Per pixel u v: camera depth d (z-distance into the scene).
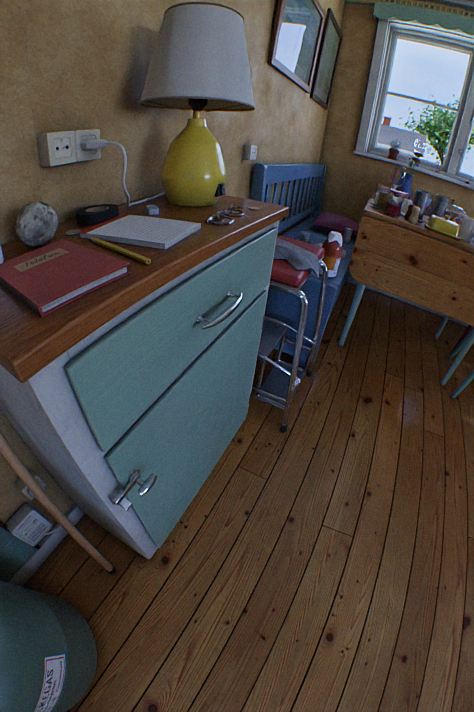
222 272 0.453
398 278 1.165
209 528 0.797
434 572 0.677
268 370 1.373
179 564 0.700
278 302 1.275
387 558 0.729
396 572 0.691
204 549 0.744
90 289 0.256
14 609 0.282
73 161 0.381
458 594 0.608
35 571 0.598
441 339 1.752
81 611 0.547
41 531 0.575
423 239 1.025
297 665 0.498
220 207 0.551
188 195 0.519
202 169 0.487
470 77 1.108
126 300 0.270
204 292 0.423
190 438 0.586
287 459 1.014
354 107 1.512
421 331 1.799
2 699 0.164
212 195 0.537
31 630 0.280
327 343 1.581
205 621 0.581
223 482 0.925
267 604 0.629
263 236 0.558
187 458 0.612
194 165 0.480
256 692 0.443
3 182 0.317
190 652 0.513
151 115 0.504
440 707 0.364
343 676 0.468
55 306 0.230
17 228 0.308
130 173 0.537
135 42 0.370
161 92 0.367
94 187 0.474
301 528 0.815
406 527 0.809
